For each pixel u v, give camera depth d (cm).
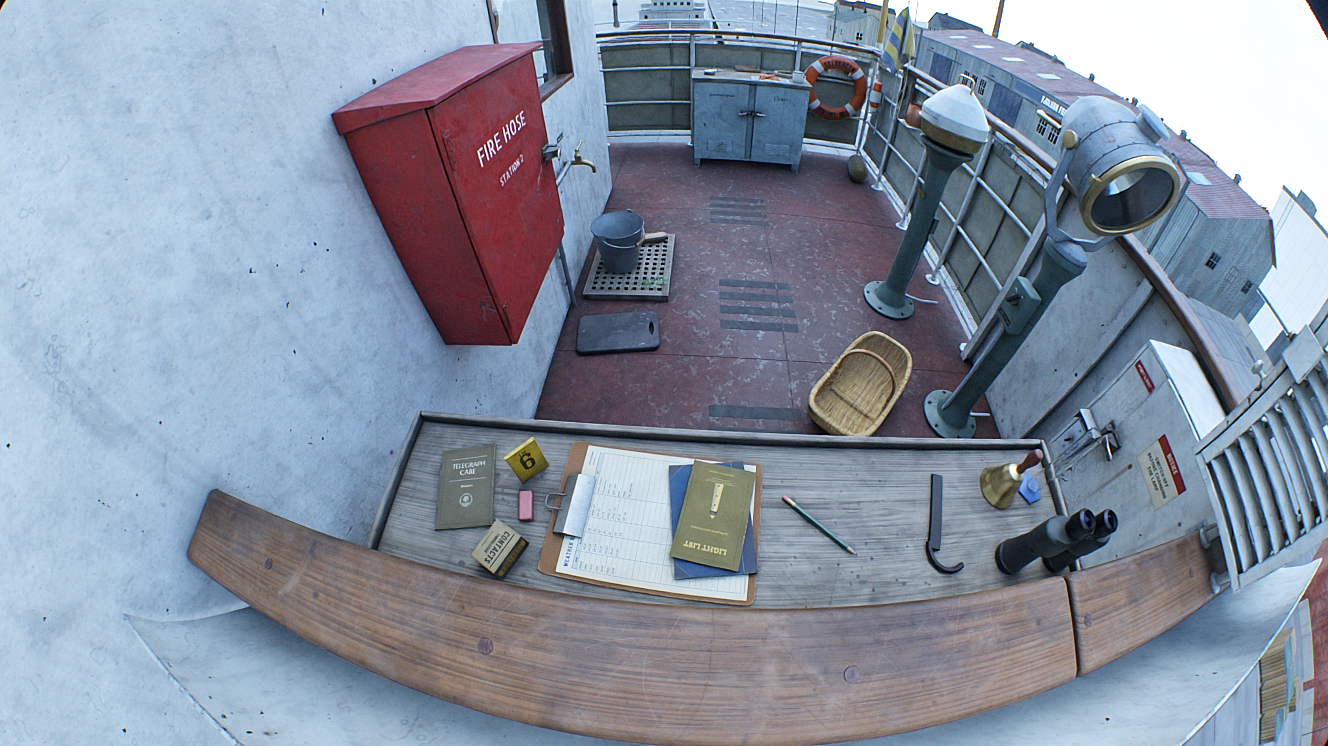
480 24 89.8
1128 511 56.9
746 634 29.0
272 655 31.1
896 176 266.7
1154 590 22.1
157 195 23.5
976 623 26.6
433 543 59.4
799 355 191.8
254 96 33.9
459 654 28.1
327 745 21.2
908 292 218.8
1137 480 55.5
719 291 220.7
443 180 65.9
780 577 55.1
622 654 28.5
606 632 29.6
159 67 15.6
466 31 84.5
